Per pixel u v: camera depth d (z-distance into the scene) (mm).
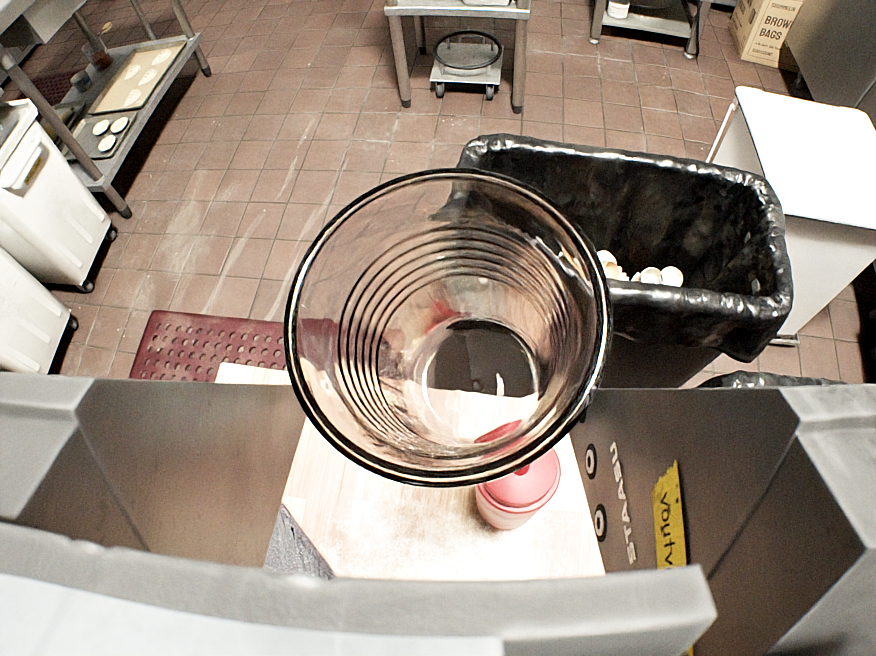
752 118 1019
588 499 115
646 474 83
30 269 1524
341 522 468
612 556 96
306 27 2299
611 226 881
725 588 54
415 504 472
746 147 1069
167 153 1983
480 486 318
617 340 829
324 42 2219
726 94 1918
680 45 2077
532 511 310
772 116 1021
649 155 764
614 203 834
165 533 61
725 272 793
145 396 58
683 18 2001
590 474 114
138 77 1890
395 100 1983
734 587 52
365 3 2357
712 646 54
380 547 456
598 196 836
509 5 1491
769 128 1004
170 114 2103
